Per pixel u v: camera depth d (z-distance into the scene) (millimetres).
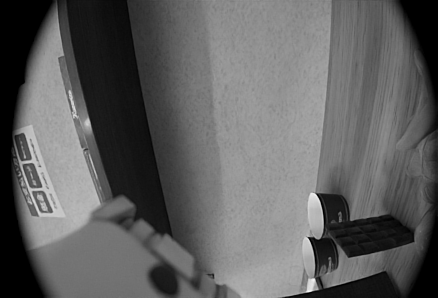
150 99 493
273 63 463
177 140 534
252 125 519
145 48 448
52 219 643
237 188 591
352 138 385
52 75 461
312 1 412
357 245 233
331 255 456
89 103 284
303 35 439
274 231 654
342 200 418
